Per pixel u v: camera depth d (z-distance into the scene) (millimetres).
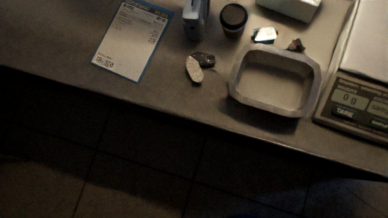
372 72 649
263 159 1655
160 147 1739
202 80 794
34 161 1817
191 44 818
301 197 1594
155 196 1689
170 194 1681
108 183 1736
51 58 863
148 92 807
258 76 774
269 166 1644
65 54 860
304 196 1593
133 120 1790
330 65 737
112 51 839
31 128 1866
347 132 713
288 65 733
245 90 771
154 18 842
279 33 793
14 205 1780
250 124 757
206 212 1638
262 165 1650
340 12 784
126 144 1767
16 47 884
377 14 672
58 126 1842
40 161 1813
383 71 646
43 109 1876
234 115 766
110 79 828
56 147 1817
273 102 757
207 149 1703
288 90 758
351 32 672
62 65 854
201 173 1682
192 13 705
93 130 1809
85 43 859
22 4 910
